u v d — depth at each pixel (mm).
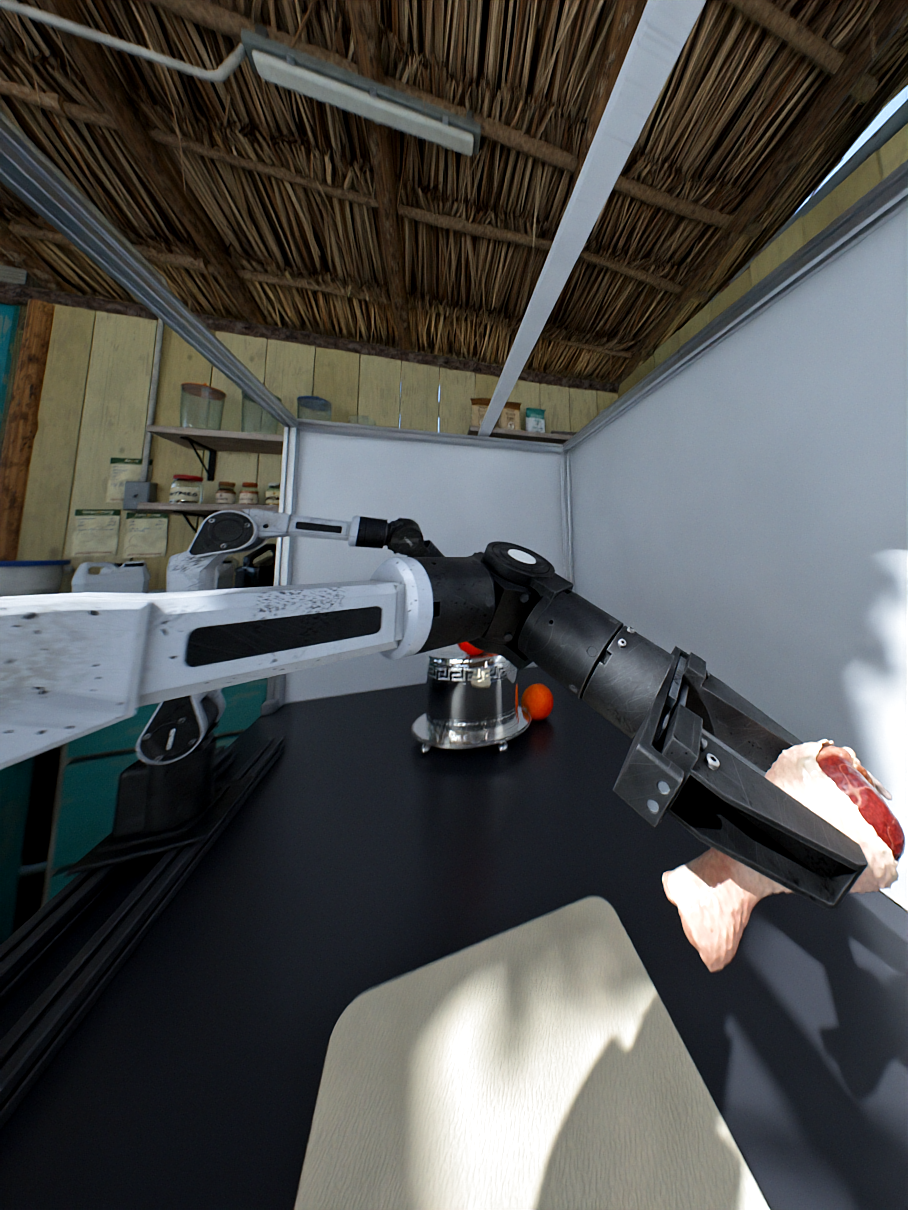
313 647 142
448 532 1089
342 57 970
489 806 516
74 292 1439
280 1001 295
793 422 476
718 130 1227
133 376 1421
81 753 843
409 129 1028
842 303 421
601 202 380
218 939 345
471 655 683
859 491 402
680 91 1117
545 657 216
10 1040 254
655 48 264
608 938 334
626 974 305
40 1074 255
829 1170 210
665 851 433
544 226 1440
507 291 1763
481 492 1141
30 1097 245
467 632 204
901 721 363
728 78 1117
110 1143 225
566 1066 252
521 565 242
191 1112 237
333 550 972
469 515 1119
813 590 448
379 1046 264
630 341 2090
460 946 334
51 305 1356
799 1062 254
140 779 439
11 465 1259
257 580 1089
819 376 445
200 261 1414
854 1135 222
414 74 1009
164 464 1426
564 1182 206
